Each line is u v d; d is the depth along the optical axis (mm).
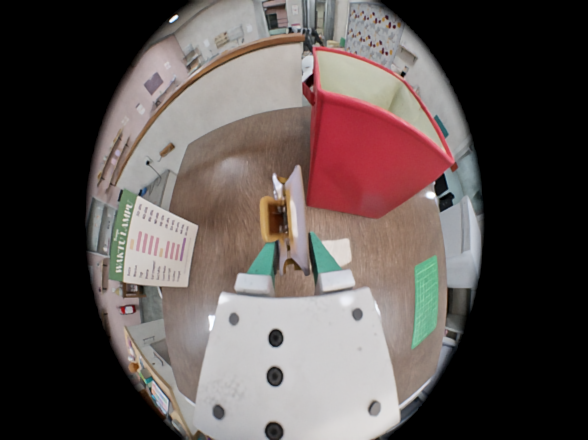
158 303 1232
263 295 70
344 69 182
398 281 263
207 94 396
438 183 989
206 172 454
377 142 114
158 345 522
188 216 413
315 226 343
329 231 334
